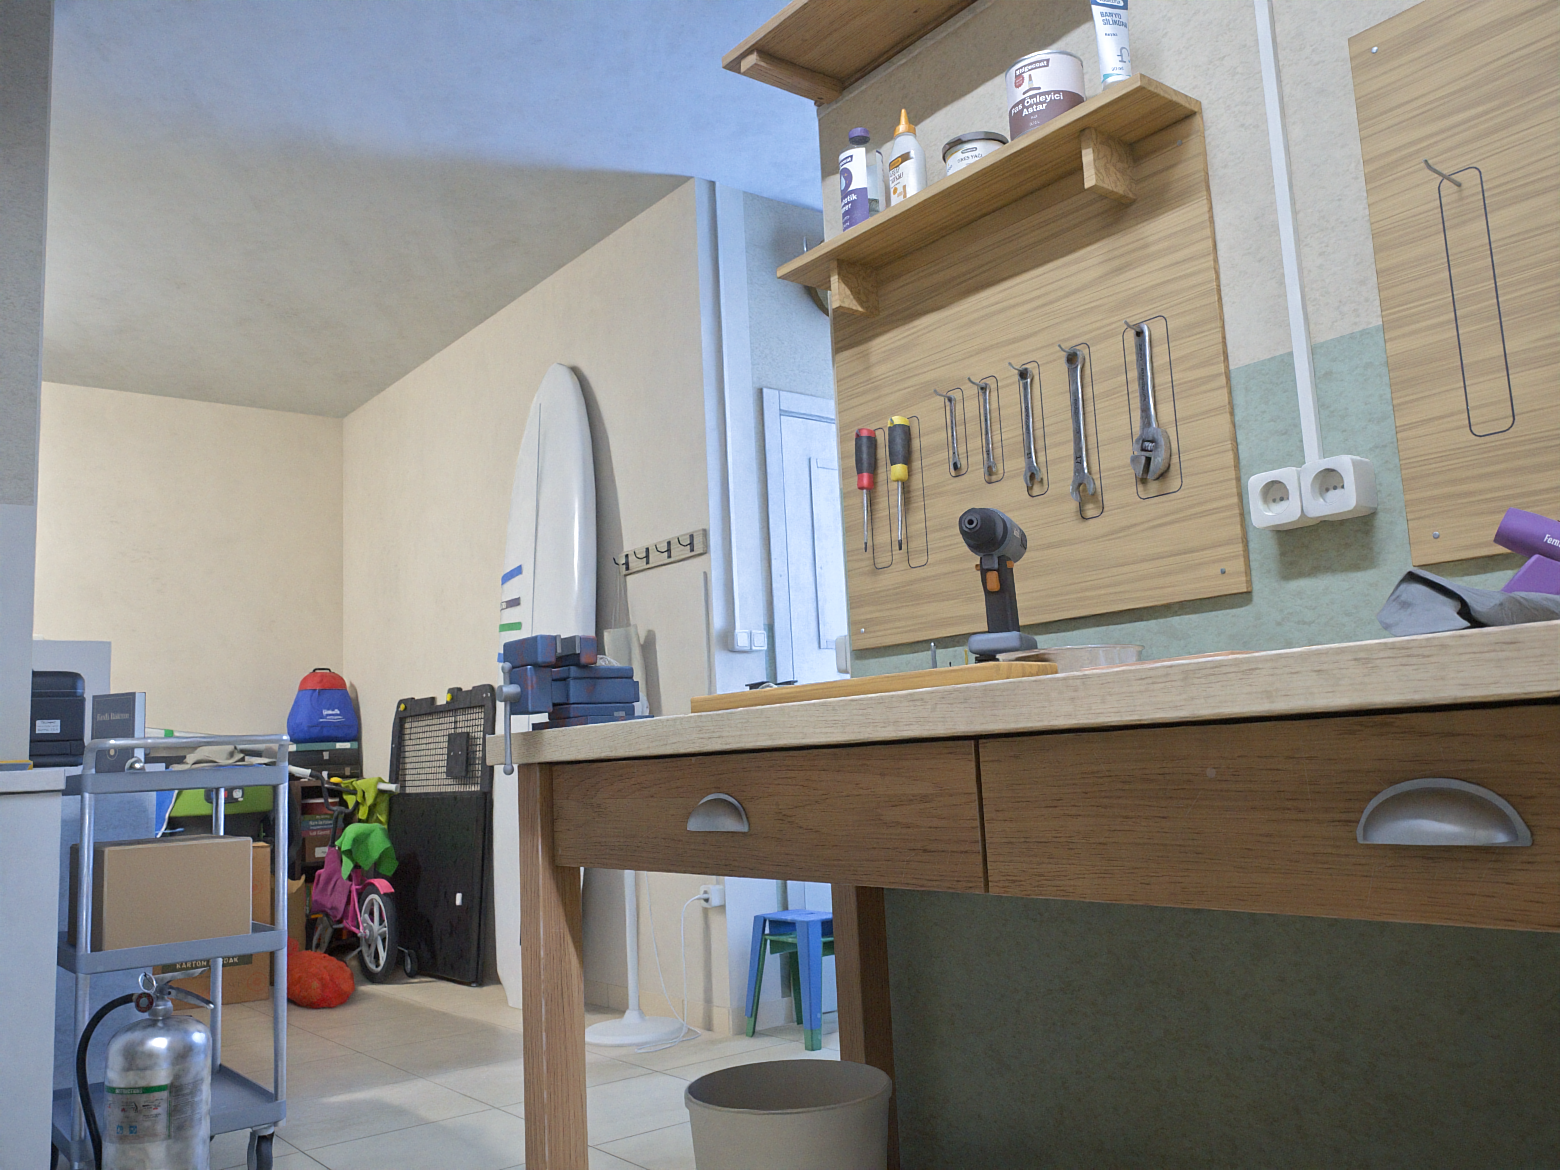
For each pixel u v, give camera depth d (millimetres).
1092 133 1660
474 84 3691
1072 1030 1735
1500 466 1324
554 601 4641
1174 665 873
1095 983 1709
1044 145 1707
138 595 6242
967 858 1080
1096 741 980
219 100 3706
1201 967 1585
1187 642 1623
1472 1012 1331
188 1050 2326
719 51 3585
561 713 1613
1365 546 1446
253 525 6627
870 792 1179
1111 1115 1679
